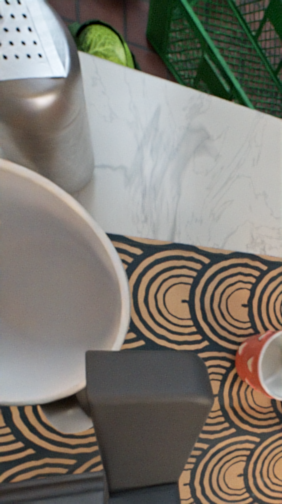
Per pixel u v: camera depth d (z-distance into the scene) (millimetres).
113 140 263
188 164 289
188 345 316
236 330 333
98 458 300
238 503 370
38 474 282
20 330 162
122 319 110
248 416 356
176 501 82
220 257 314
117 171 267
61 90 164
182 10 862
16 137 183
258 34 1111
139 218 280
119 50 868
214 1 1078
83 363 148
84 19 950
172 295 302
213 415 339
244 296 331
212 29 1089
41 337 168
